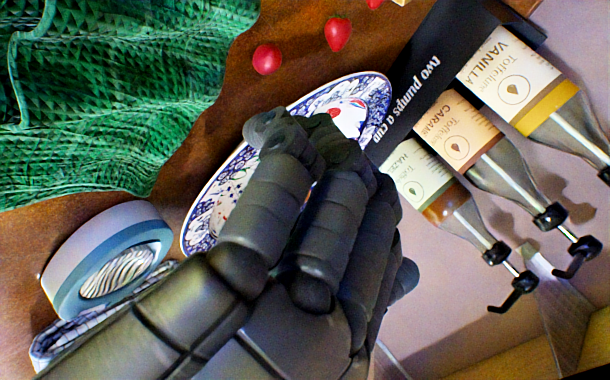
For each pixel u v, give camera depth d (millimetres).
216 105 316
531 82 423
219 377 82
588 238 460
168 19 202
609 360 445
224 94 312
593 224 532
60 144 234
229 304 79
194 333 77
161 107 266
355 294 109
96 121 240
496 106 459
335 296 105
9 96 180
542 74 422
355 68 437
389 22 408
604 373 393
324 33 342
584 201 530
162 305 78
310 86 399
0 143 205
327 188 112
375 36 411
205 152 360
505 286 645
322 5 309
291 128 105
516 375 576
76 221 309
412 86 494
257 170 99
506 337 675
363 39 398
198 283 78
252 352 84
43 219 282
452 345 757
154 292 81
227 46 263
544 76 421
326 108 436
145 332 77
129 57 217
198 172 380
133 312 80
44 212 277
